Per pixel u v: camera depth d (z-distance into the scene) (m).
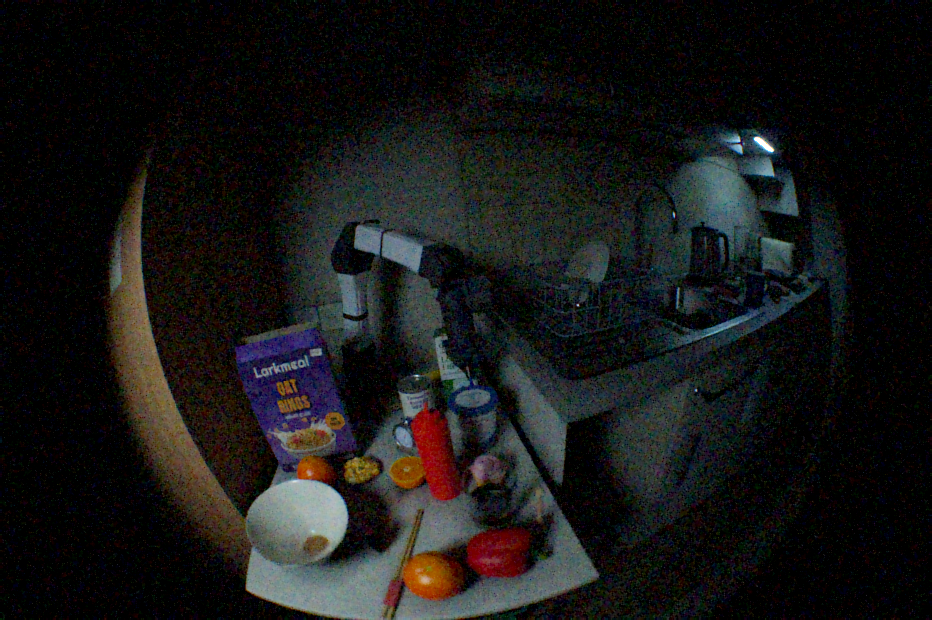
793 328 0.686
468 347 0.598
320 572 0.298
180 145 0.270
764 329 0.542
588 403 0.440
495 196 0.917
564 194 0.957
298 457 0.530
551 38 0.527
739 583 0.270
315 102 0.715
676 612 0.402
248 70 0.434
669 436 0.602
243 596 0.452
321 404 0.532
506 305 0.955
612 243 1.038
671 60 0.583
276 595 0.215
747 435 0.750
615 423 0.849
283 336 0.484
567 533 0.370
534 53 0.538
